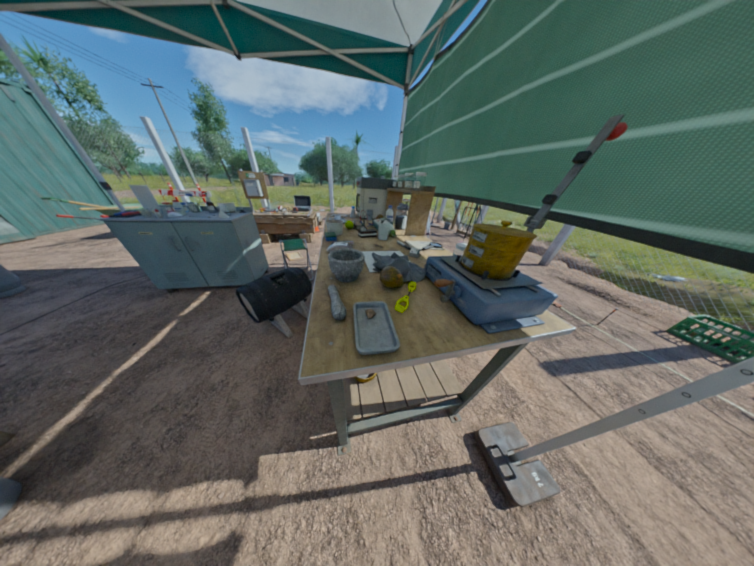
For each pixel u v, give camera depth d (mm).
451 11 887
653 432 860
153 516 554
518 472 671
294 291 1232
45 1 940
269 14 1140
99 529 523
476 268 460
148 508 567
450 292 453
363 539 550
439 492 652
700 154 303
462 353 363
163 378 948
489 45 675
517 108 587
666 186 341
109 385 892
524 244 389
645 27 345
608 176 419
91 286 1639
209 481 634
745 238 271
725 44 272
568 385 1069
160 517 554
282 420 825
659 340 1486
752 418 942
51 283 1636
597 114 423
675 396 342
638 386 1085
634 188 382
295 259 2517
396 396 780
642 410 384
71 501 564
